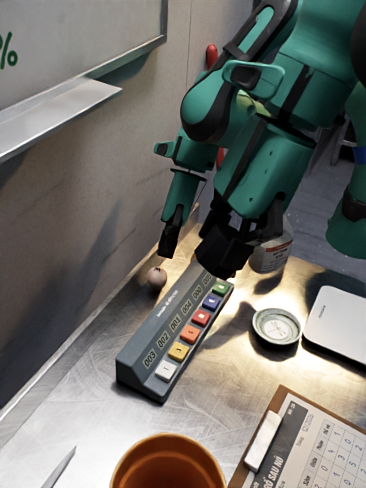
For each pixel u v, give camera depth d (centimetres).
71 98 67.7
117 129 88.7
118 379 83.5
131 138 94.4
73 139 77.9
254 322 93.8
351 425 80.7
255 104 84.7
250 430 79.0
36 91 64.8
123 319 95.4
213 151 92.4
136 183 102.7
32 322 85.3
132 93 89.3
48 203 77.6
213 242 58.2
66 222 84.0
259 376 87.0
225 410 81.4
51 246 82.4
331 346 91.2
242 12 124.2
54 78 67.1
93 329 88.5
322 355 91.7
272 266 107.1
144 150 100.9
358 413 82.8
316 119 49.7
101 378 84.8
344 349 90.9
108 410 80.2
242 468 74.0
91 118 80.4
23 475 71.9
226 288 98.3
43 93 65.6
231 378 86.3
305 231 272.3
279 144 50.6
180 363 84.9
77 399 81.4
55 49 65.5
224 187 57.1
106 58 76.2
